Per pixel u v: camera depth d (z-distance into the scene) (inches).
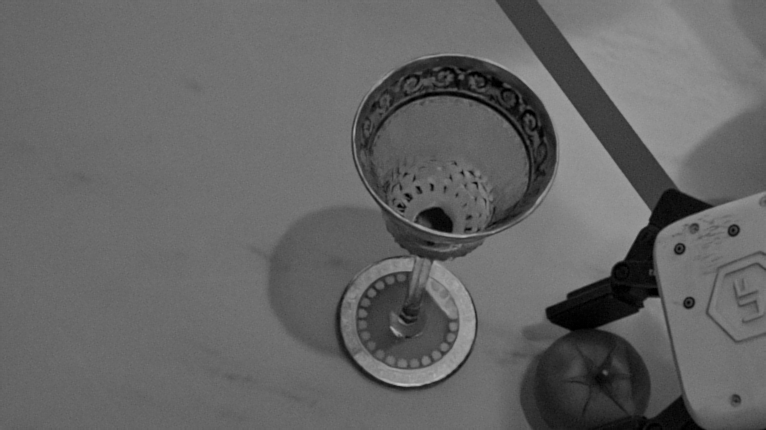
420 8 28.46
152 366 24.37
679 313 21.14
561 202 26.57
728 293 20.65
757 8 29.15
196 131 26.68
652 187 26.88
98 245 25.38
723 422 20.14
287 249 25.64
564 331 25.31
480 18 28.46
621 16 28.77
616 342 23.42
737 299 20.51
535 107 18.36
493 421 24.38
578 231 26.30
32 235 25.37
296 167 26.48
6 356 24.24
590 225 26.39
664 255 21.70
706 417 20.28
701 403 20.39
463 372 24.77
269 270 25.42
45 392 23.99
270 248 25.63
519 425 24.39
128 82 27.07
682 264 21.39
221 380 24.35
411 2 28.51
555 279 25.79
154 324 24.74
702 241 21.28
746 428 20.25
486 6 28.62
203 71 27.33
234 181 26.23
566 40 28.36
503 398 24.60
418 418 24.30
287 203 26.10
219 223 25.79
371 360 24.59
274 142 26.70
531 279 25.75
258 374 24.45
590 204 26.60
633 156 27.18
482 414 24.43
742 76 28.29
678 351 20.94
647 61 28.28
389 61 27.79
